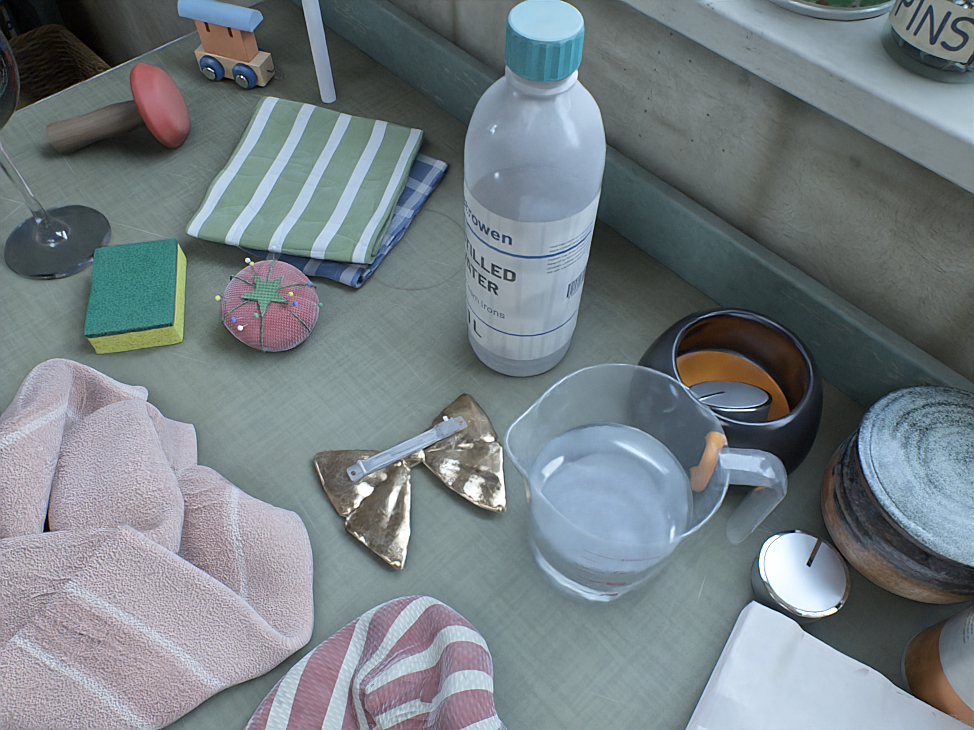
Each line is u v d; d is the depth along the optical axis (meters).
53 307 0.532
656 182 0.523
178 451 0.457
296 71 0.686
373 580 0.426
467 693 0.341
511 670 0.400
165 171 0.610
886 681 0.378
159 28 1.163
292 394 0.494
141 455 0.415
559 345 0.482
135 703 0.371
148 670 0.377
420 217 0.585
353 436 0.477
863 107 0.367
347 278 0.537
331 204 0.560
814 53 0.374
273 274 0.496
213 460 0.466
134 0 1.174
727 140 0.477
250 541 0.403
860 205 0.434
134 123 0.601
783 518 0.449
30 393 0.430
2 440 0.402
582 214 0.385
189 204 0.590
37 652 0.366
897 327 0.464
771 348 0.474
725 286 0.522
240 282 0.494
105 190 0.597
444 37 0.635
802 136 0.435
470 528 0.444
